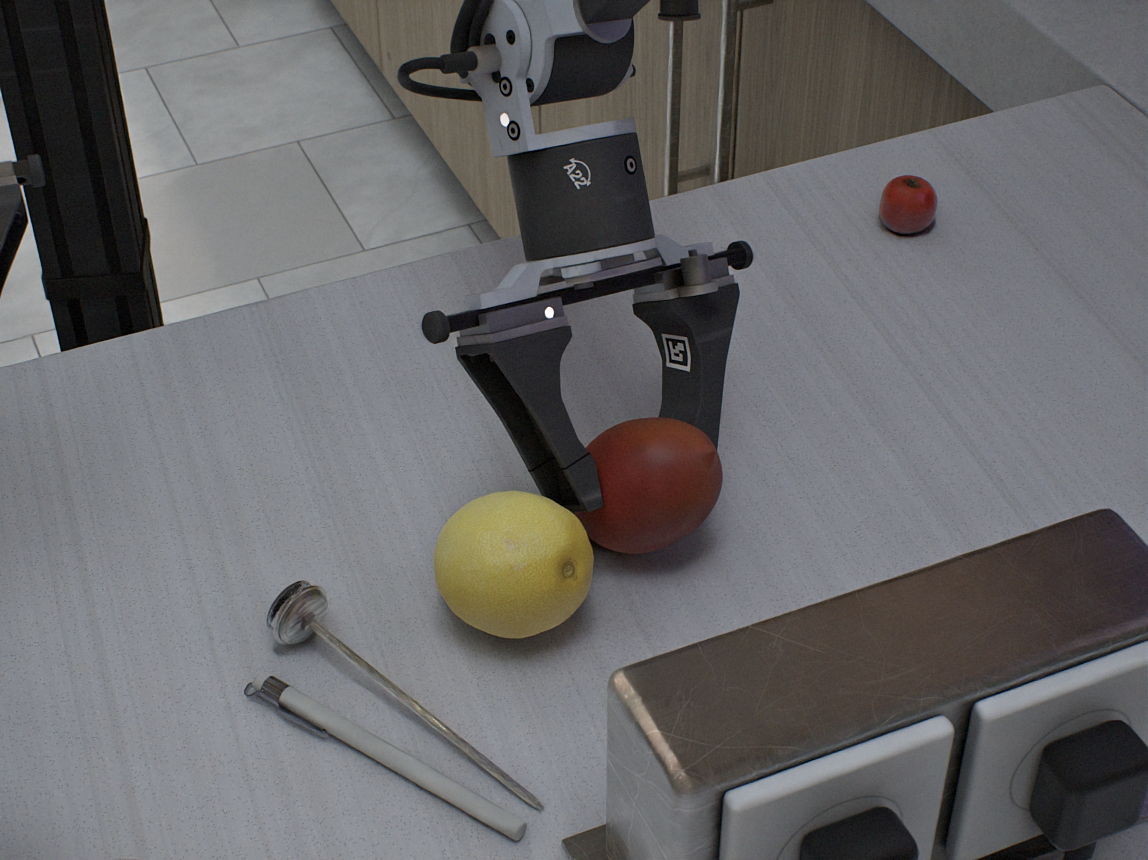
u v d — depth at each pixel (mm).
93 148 1175
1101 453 894
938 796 664
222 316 984
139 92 2926
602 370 946
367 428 916
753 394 930
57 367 954
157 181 2741
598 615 821
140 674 800
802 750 633
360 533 861
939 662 658
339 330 973
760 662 659
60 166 1171
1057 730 668
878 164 1080
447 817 742
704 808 628
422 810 745
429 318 769
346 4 2798
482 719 779
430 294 995
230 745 770
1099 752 662
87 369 953
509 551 770
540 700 786
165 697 790
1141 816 732
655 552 850
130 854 731
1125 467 887
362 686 793
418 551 852
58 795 753
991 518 863
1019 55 1222
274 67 2976
